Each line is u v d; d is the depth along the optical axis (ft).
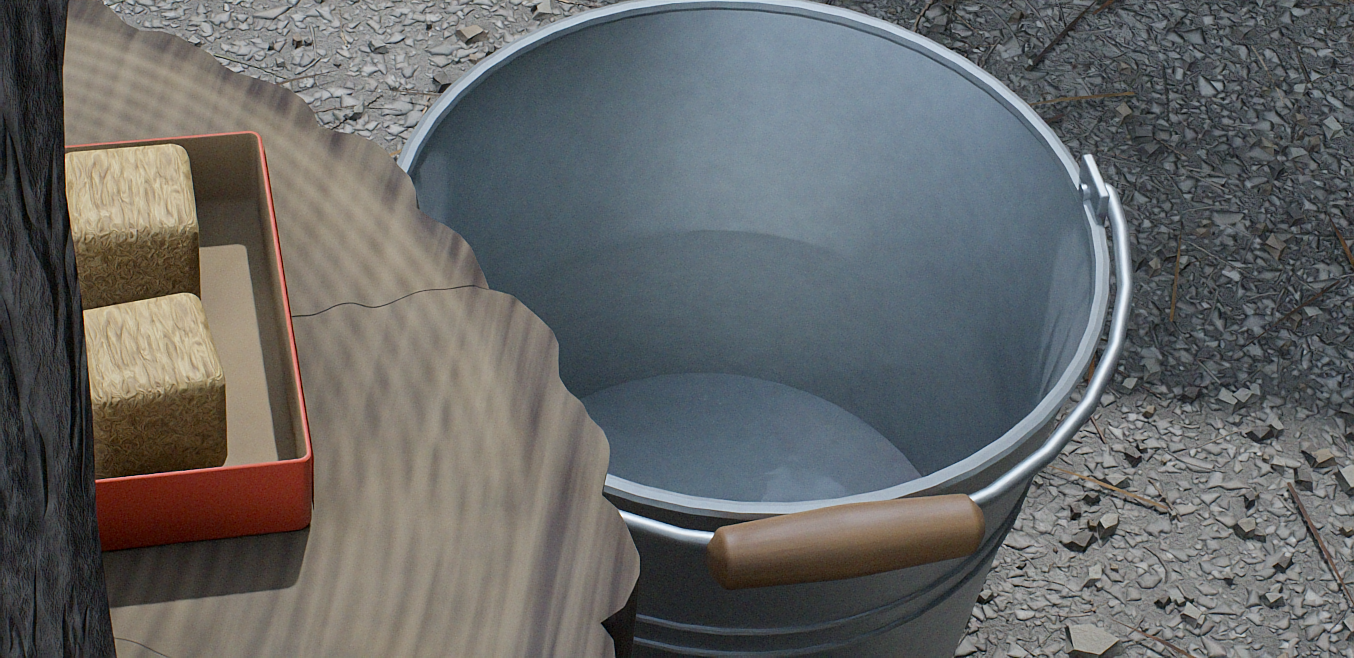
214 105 2.979
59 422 2.122
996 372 4.464
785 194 4.567
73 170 2.743
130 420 2.606
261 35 5.299
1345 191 5.326
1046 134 4.293
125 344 2.624
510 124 4.347
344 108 5.210
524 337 2.838
